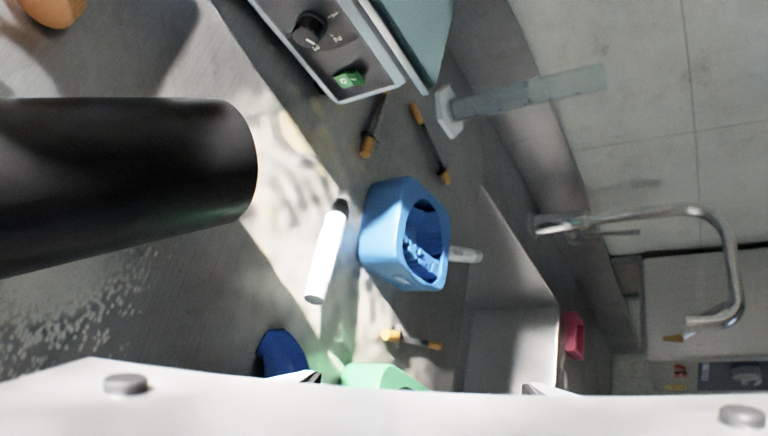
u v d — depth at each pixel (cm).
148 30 26.2
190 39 28.8
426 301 51.1
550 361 94.9
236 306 30.1
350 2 30.4
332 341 37.6
